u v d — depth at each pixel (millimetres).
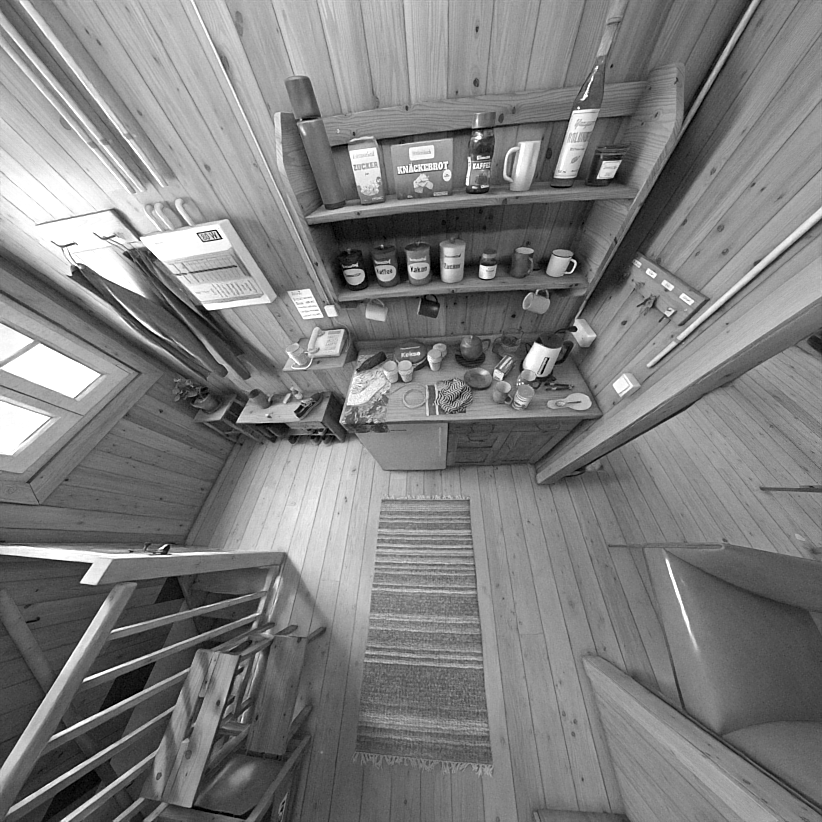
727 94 475
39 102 543
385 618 1255
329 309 1121
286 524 1617
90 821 1015
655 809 686
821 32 346
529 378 1069
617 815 803
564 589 1267
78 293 1036
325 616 1281
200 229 769
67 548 889
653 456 1686
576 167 583
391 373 1101
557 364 1097
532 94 544
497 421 1030
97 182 690
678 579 929
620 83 521
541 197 596
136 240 831
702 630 816
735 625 791
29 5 420
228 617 1593
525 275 845
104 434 1186
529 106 561
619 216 643
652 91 509
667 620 917
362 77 532
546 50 492
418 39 485
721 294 522
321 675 1128
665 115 485
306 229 667
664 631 932
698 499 1474
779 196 413
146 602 1333
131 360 1314
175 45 483
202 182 703
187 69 513
